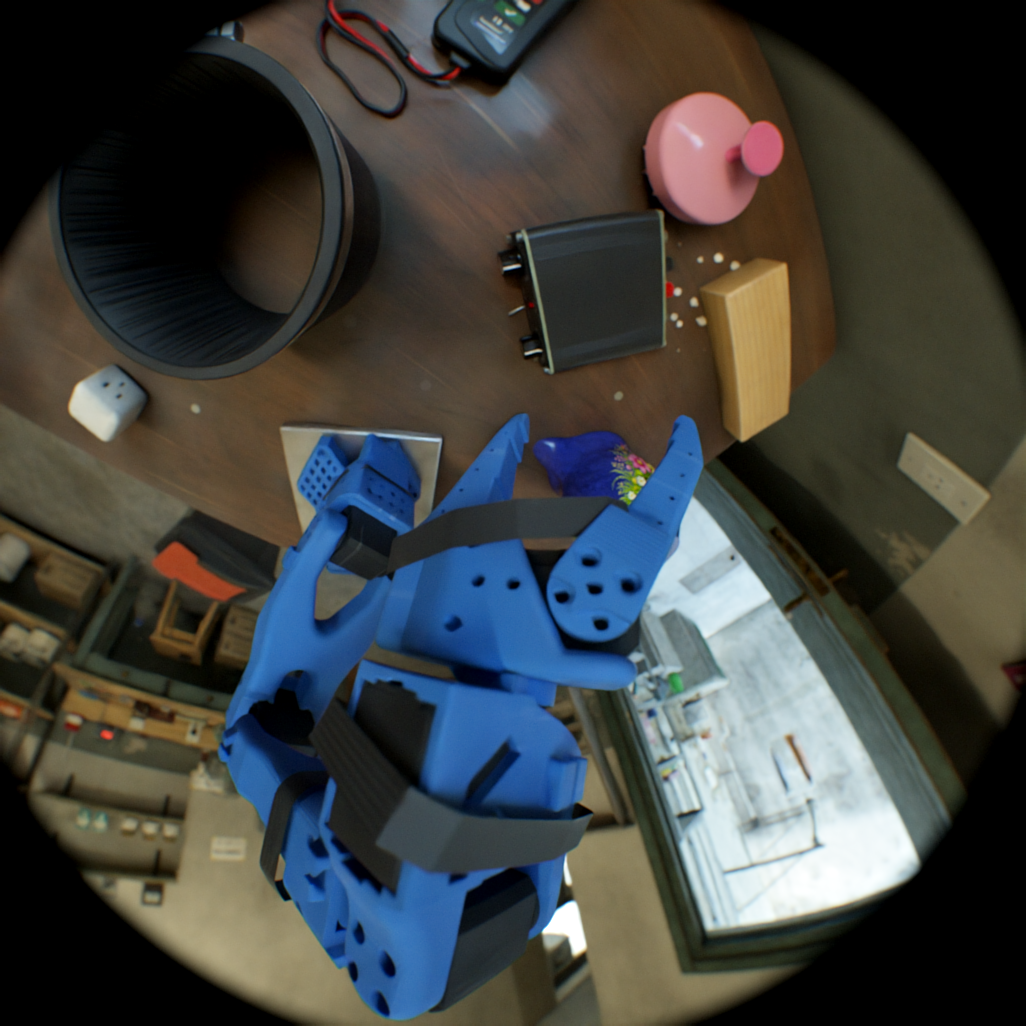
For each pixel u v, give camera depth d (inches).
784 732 114.28
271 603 5.45
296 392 8.82
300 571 5.58
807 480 22.40
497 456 4.41
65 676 31.67
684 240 7.29
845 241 6.22
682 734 101.58
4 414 24.30
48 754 26.51
